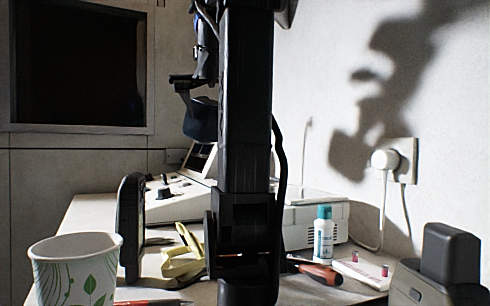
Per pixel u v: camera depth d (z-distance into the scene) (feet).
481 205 1.473
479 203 1.481
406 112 1.835
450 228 0.614
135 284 1.468
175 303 1.259
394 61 1.909
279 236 0.997
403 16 1.851
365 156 2.122
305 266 1.577
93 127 3.798
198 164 3.443
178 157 4.217
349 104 2.258
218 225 1.003
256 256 1.032
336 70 2.382
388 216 1.952
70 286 0.856
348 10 2.264
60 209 3.708
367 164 2.106
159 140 4.146
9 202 3.499
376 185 2.037
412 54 1.798
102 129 3.841
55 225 3.695
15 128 3.474
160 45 4.090
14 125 3.469
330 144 2.447
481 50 1.471
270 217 1.038
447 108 1.617
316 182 2.608
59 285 0.850
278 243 0.994
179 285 1.423
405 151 1.801
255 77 1.018
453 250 0.582
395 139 1.864
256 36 1.011
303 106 2.774
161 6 4.066
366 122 2.113
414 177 1.778
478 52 1.482
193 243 1.532
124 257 1.372
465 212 1.538
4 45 3.396
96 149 3.833
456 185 1.577
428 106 1.711
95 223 2.493
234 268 0.990
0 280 3.499
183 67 4.230
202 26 1.842
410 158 1.773
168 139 4.195
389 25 1.942
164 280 1.514
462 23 1.548
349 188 2.260
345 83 2.294
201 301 1.325
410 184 1.805
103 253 0.892
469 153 1.520
